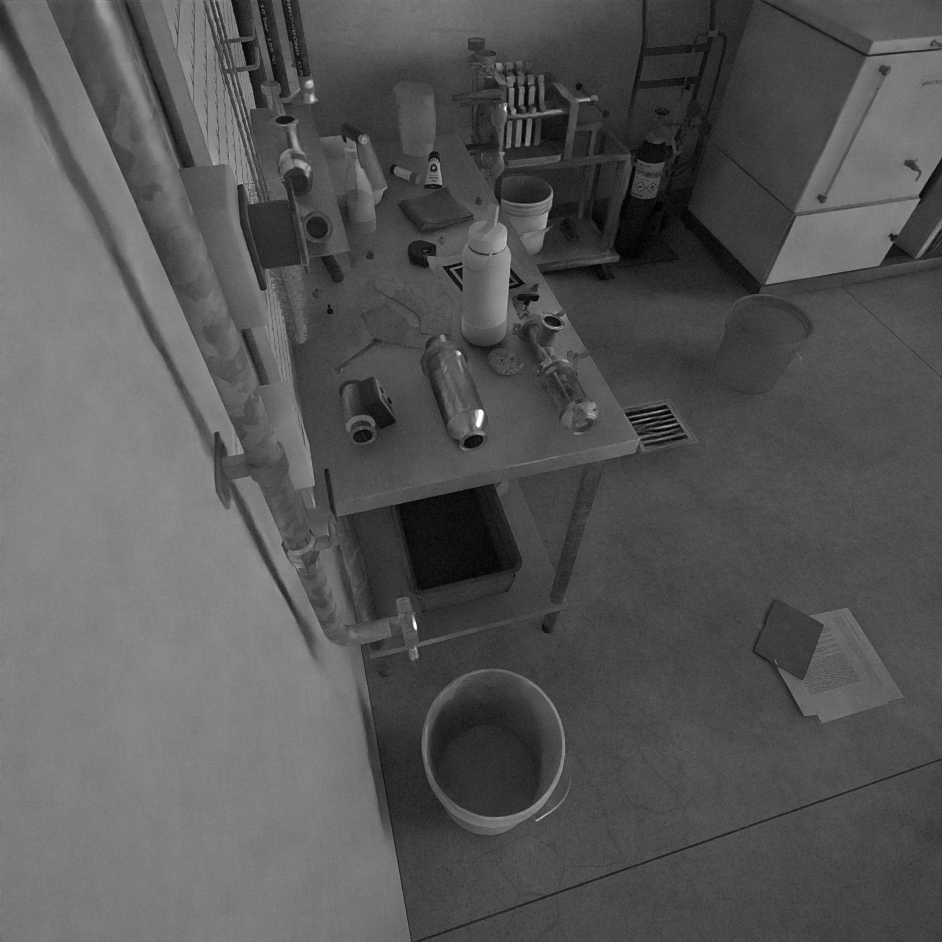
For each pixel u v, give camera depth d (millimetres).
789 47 2334
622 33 2520
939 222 2754
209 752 307
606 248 2813
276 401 687
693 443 2277
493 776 1552
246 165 922
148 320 357
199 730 299
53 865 165
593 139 2702
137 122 263
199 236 316
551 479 2160
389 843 1317
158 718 254
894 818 1511
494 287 1121
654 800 1527
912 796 1542
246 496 540
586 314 2754
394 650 1567
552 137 2481
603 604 1861
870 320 2759
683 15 2530
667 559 1963
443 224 1517
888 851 1466
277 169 1130
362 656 1748
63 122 287
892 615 1853
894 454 2259
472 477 1034
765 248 2675
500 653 1759
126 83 252
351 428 1042
